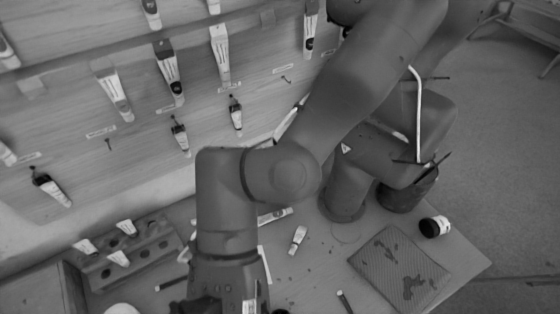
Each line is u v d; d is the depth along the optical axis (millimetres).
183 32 481
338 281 728
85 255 698
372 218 830
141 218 831
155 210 846
